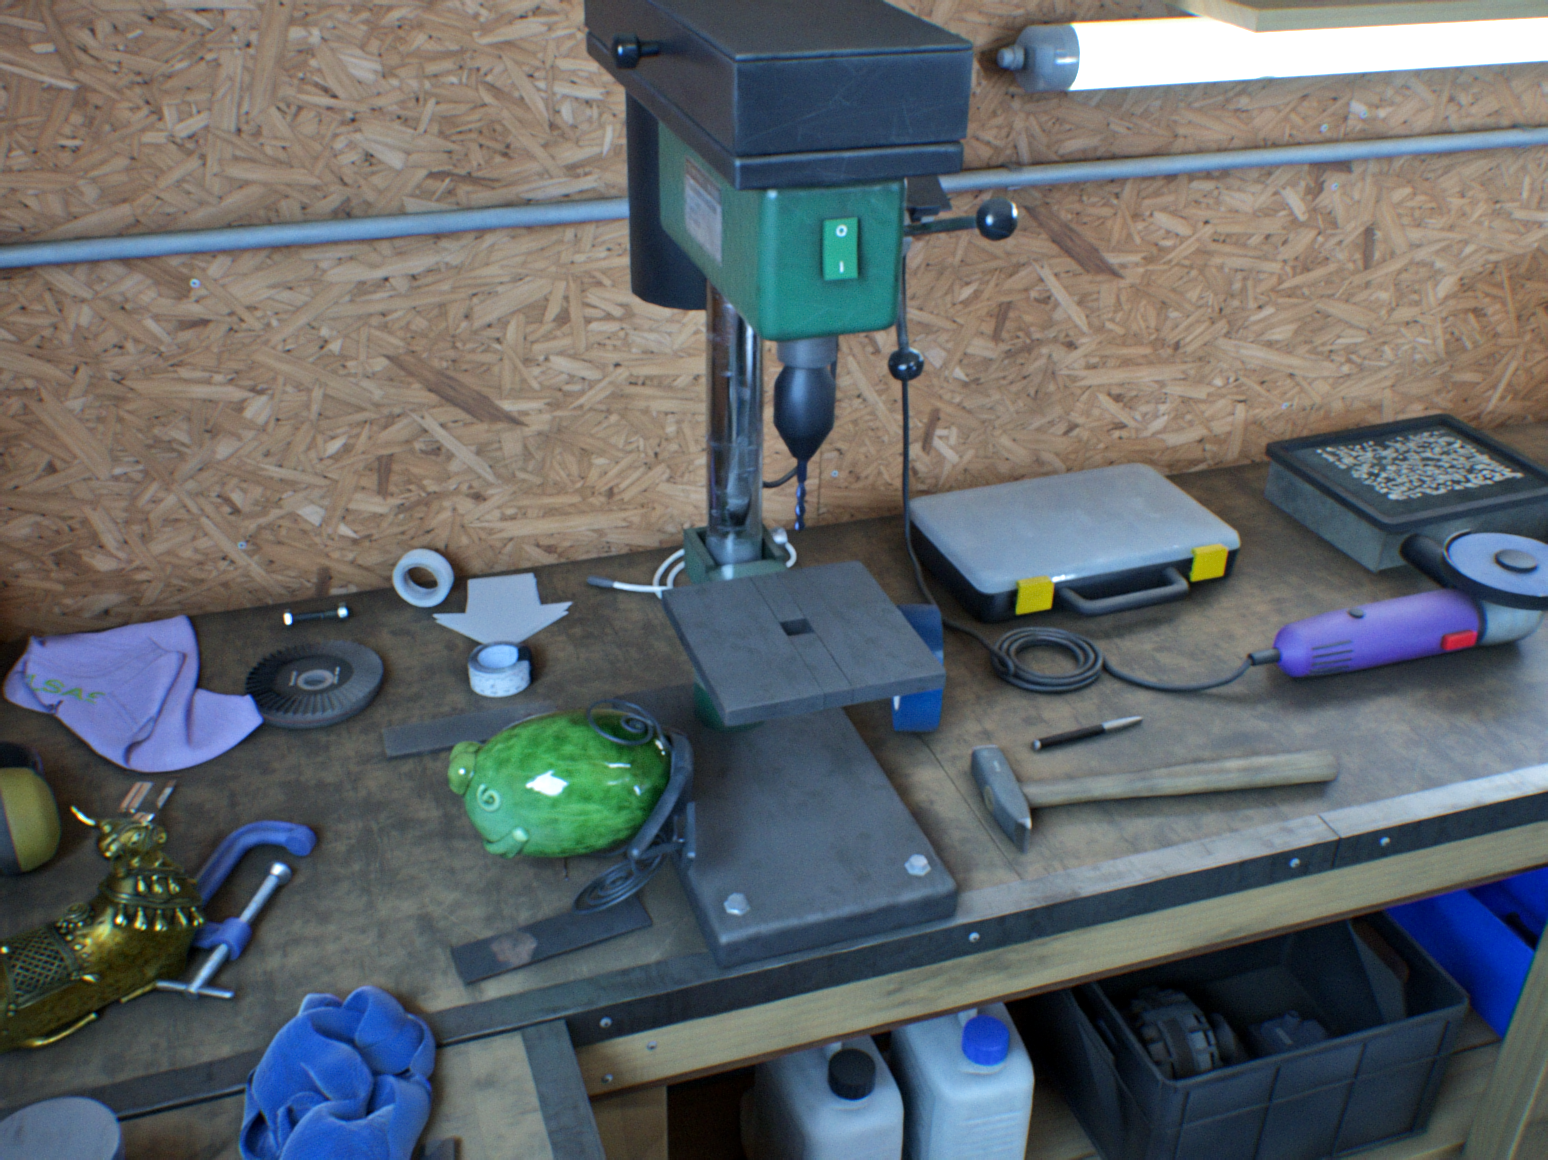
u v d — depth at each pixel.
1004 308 1.728
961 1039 1.641
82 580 1.539
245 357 1.483
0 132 1.322
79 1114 0.905
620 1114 1.265
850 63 0.903
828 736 1.371
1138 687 1.510
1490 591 1.513
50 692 1.443
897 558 1.723
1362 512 1.700
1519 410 2.062
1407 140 1.765
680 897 1.238
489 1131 1.035
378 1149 0.981
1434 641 1.527
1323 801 1.360
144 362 1.455
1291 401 1.927
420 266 1.494
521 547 1.680
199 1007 1.127
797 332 1.001
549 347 1.577
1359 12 1.458
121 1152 0.893
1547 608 1.504
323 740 1.411
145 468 1.504
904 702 1.374
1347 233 1.829
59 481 1.484
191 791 1.343
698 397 1.660
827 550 1.736
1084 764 1.400
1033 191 1.667
